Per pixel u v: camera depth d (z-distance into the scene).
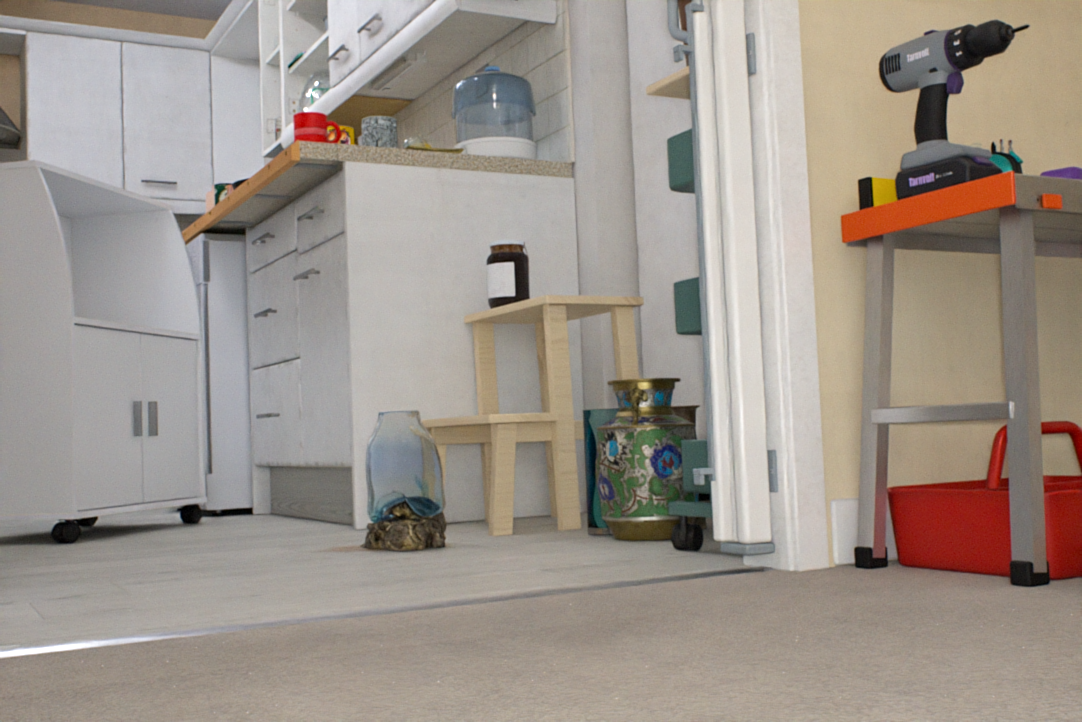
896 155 1.839
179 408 3.237
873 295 1.710
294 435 3.227
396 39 3.412
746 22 1.760
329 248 2.955
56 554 2.478
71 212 3.371
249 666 1.128
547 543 2.271
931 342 1.845
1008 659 1.017
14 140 5.473
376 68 3.568
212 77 5.694
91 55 5.436
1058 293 1.989
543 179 3.095
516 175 3.058
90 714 0.950
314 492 3.240
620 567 1.821
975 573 1.575
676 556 1.945
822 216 1.760
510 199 3.045
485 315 2.828
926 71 1.636
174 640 1.300
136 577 1.963
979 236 1.841
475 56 3.648
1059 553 1.479
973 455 1.869
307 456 3.125
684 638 1.183
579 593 1.546
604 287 3.040
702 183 1.716
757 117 1.739
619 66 3.111
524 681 1.008
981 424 1.883
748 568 1.716
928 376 1.836
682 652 1.109
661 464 2.210
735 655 1.084
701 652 1.105
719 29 1.726
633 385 2.262
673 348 2.933
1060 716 0.819
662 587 1.571
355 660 1.137
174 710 0.952
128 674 1.113
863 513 1.694
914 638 1.132
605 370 3.024
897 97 1.849
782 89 1.723
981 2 1.953
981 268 1.908
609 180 3.071
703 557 1.914
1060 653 1.033
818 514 1.697
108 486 2.898
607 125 3.080
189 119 5.623
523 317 2.857
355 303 2.830
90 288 3.430
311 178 3.017
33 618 1.521
